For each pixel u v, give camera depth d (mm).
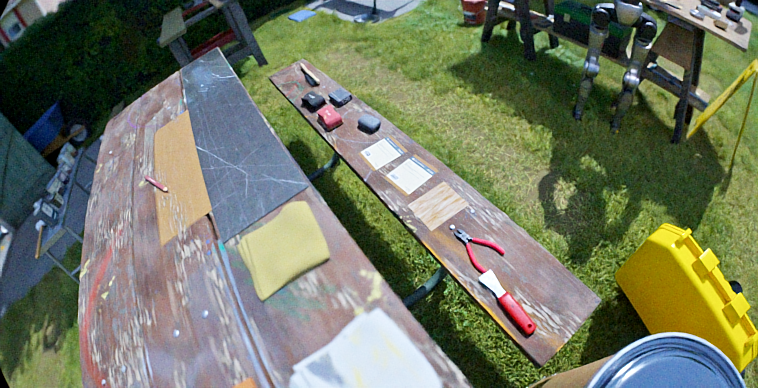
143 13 2984
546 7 1906
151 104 1155
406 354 398
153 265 635
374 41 2587
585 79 1397
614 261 1081
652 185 1224
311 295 486
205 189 700
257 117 837
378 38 2603
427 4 2957
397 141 1115
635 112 1555
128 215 713
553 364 919
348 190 1566
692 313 558
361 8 3294
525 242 790
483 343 1036
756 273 824
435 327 1121
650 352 391
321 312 504
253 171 696
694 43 962
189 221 645
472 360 980
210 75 1143
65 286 1564
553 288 697
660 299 688
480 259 789
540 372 913
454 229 859
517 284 727
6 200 2137
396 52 2355
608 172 1358
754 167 1111
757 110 1339
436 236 857
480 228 845
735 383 293
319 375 399
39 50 2243
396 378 380
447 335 1092
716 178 1139
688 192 1143
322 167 1702
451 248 826
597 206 1251
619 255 1077
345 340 426
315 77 1479
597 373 402
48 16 2179
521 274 740
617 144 1421
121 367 457
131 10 2837
